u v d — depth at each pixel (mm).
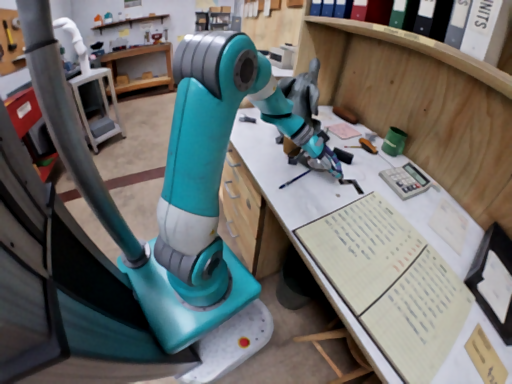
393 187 531
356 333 257
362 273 328
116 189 1416
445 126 527
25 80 1051
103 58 2272
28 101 832
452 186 548
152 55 3096
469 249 380
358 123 896
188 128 209
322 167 558
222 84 190
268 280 1052
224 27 6340
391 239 390
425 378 167
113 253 1023
